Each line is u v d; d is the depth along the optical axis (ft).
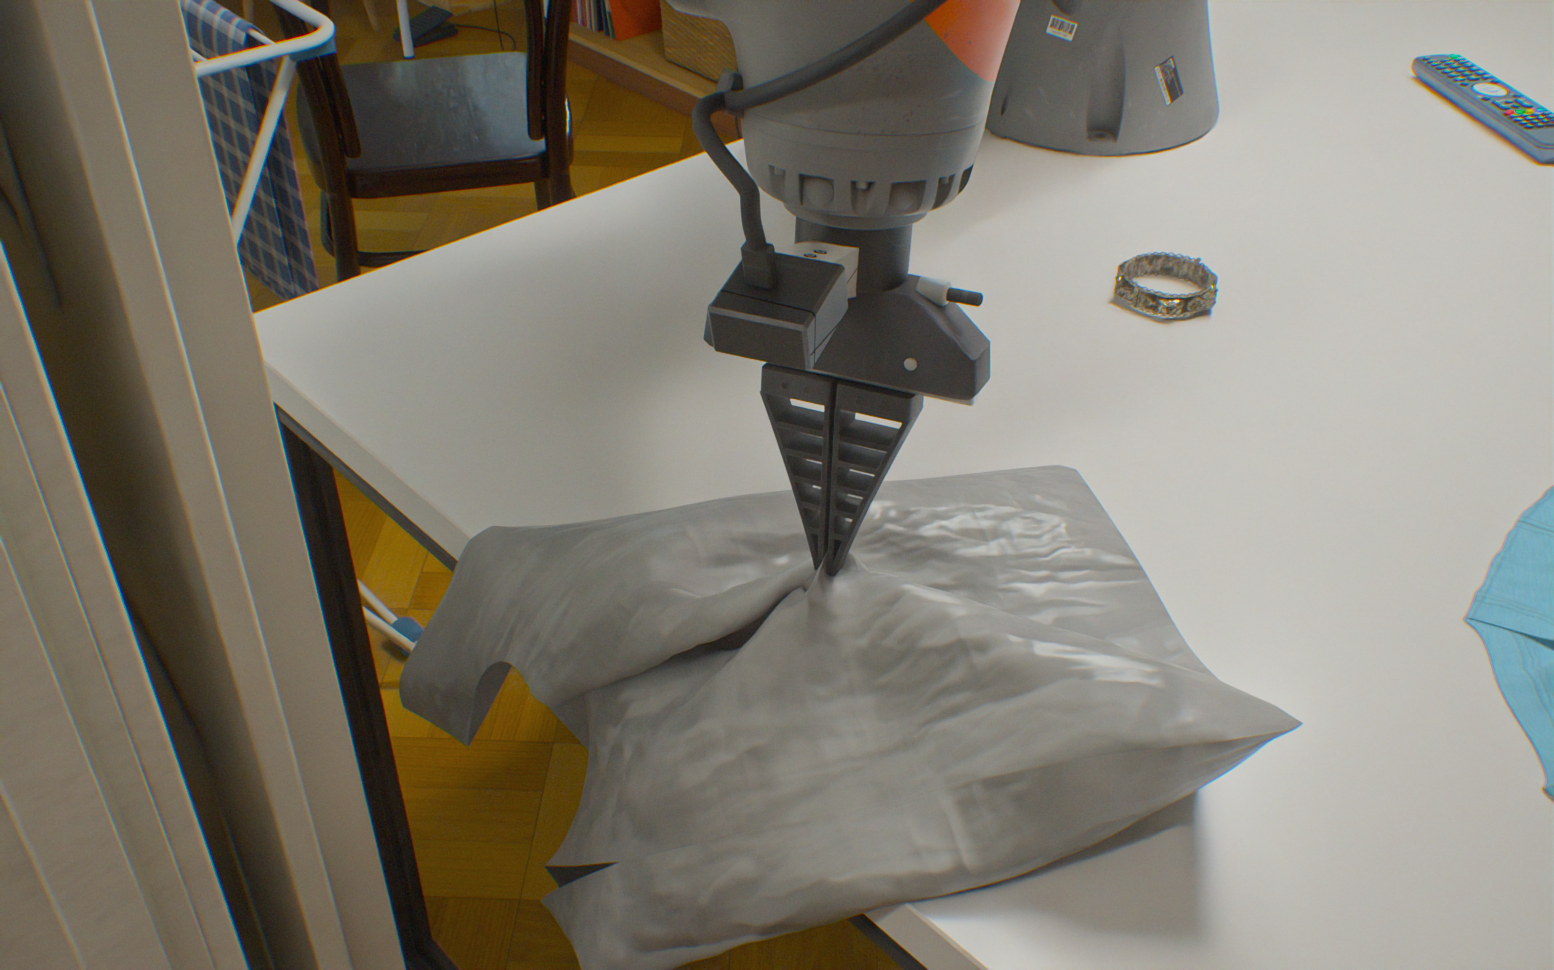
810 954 5.543
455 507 2.842
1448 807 2.287
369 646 3.956
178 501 1.616
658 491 2.894
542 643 2.562
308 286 5.354
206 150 1.470
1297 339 3.395
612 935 2.441
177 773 1.679
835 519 2.311
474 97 8.137
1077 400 3.177
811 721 2.268
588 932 2.510
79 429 2.299
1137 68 4.089
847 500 2.328
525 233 3.744
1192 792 2.135
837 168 1.916
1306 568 2.741
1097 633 2.565
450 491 2.882
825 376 2.217
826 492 2.293
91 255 1.517
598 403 3.136
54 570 1.439
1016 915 2.112
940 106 1.889
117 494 2.154
